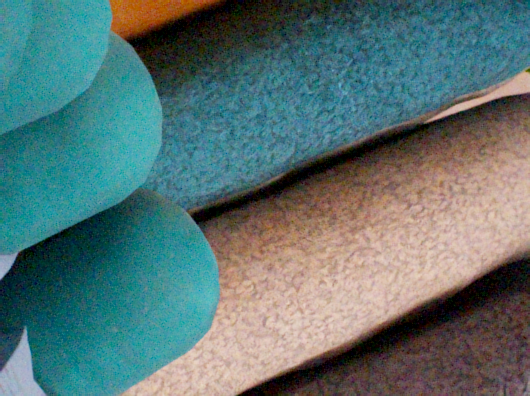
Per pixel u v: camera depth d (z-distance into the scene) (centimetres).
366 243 34.5
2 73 7.9
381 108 35.0
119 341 12.8
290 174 38.6
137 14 31.8
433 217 34.8
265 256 34.6
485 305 37.7
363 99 34.5
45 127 11.5
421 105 35.5
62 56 9.9
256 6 34.8
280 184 39.6
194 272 12.9
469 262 35.8
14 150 11.6
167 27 36.2
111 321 12.6
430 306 38.4
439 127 37.7
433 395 34.7
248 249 34.9
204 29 34.9
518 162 35.4
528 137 35.9
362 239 34.6
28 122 10.6
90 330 12.7
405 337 38.2
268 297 34.2
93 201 12.1
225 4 36.5
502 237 35.9
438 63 34.5
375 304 35.2
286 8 34.2
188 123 33.8
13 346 12.6
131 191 12.5
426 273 35.2
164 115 33.7
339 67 33.7
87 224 12.9
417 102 35.3
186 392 34.9
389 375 35.7
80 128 11.6
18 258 13.1
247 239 35.2
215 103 33.8
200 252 13.1
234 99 33.8
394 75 34.2
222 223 36.3
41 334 12.7
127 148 11.8
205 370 34.6
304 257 34.5
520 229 36.0
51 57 9.8
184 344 13.2
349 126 35.2
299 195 36.2
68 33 9.8
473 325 36.3
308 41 33.6
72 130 11.5
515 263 43.3
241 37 34.1
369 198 35.2
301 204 35.7
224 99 33.8
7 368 12.5
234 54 33.9
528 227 36.1
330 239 34.7
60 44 9.8
